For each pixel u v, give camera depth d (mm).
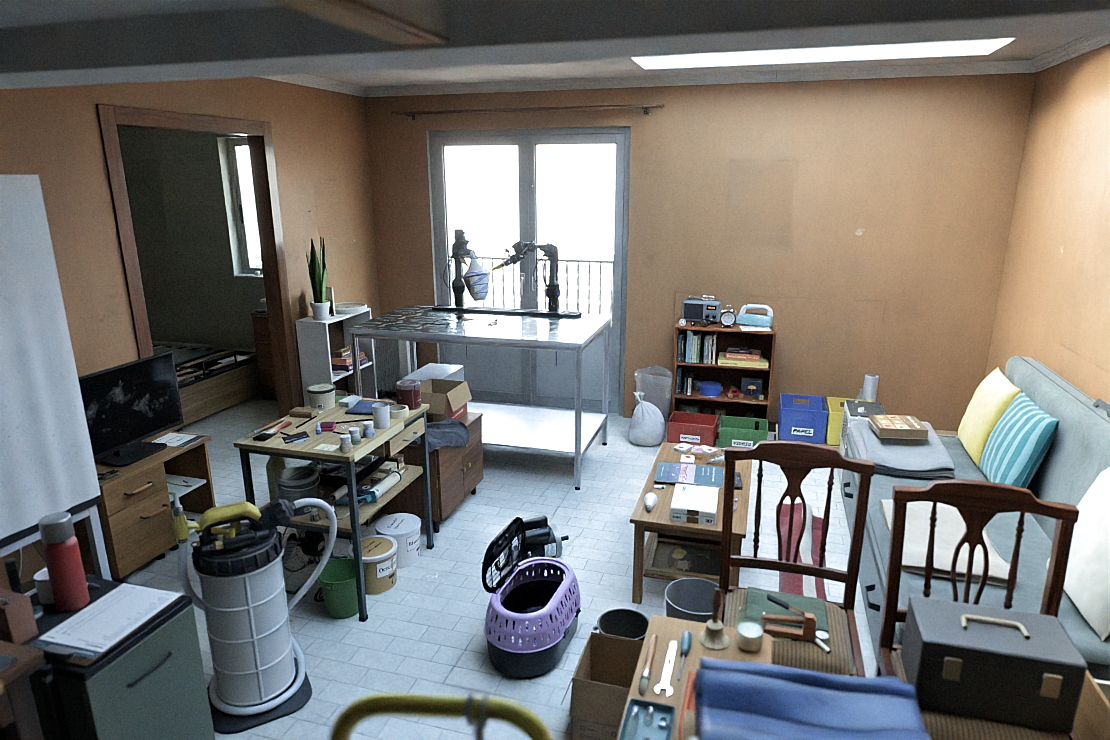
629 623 2708
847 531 3685
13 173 2926
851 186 4557
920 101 4325
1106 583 2134
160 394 3473
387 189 5491
